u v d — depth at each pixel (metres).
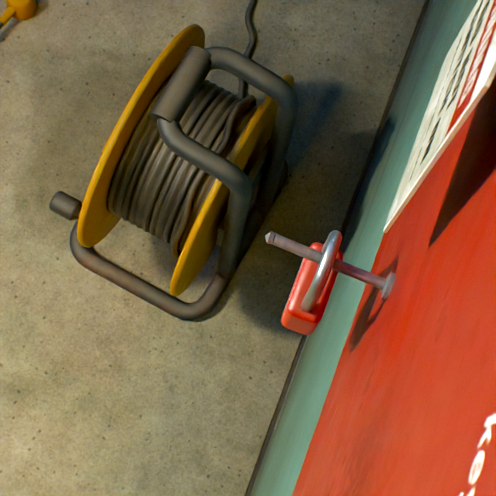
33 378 1.413
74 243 1.439
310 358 1.193
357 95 1.537
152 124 1.215
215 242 1.391
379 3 1.574
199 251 1.276
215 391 1.423
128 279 1.430
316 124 1.523
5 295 1.437
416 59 1.344
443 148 0.331
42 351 1.422
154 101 1.222
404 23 1.568
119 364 1.424
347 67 1.547
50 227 1.464
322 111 1.528
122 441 1.400
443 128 0.342
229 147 1.215
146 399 1.415
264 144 1.348
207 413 1.415
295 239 1.480
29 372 1.415
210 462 1.400
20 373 1.414
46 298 1.440
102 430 1.402
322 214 1.491
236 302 1.453
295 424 1.043
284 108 1.135
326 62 1.547
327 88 1.537
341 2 1.571
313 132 1.520
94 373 1.419
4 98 1.505
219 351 1.436
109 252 1.460
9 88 1.509
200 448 1.404
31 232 1.460
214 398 1.420
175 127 1.091
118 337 1.433
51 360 1.420
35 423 1.399
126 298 1.446
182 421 1.411
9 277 1.444
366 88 1.541
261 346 1.441
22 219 1.464
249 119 1.242
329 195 1.498
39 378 1.413
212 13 1.555
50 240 1.459
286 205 1.491
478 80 0.303
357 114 1.530
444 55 0.934
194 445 1.404
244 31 1.551
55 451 1.392
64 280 1.447
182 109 1.097
